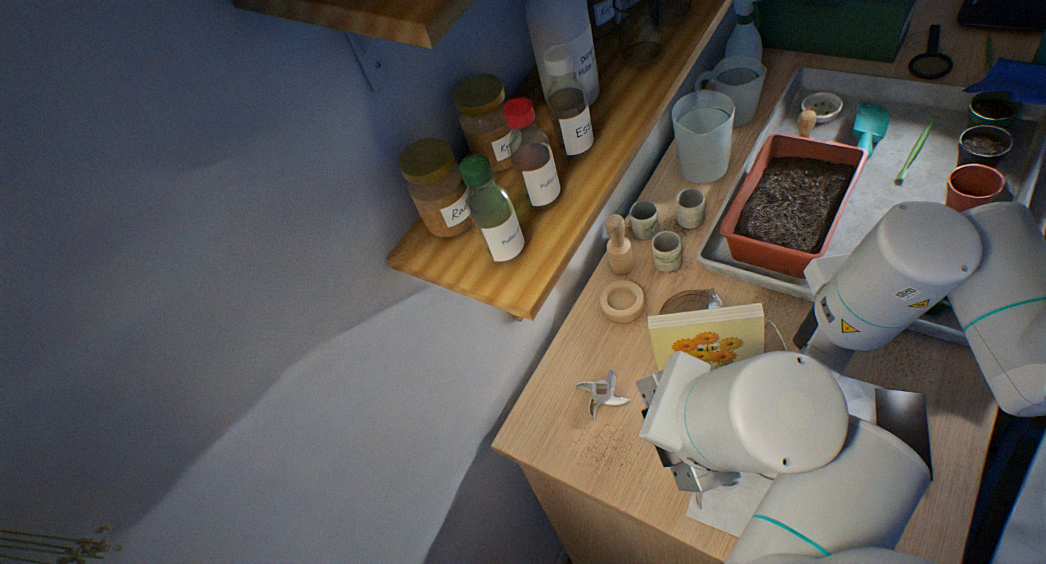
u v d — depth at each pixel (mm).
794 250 1165
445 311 973
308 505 843
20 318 510
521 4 916
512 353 1192
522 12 923
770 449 569
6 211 483
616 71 938
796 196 1274
